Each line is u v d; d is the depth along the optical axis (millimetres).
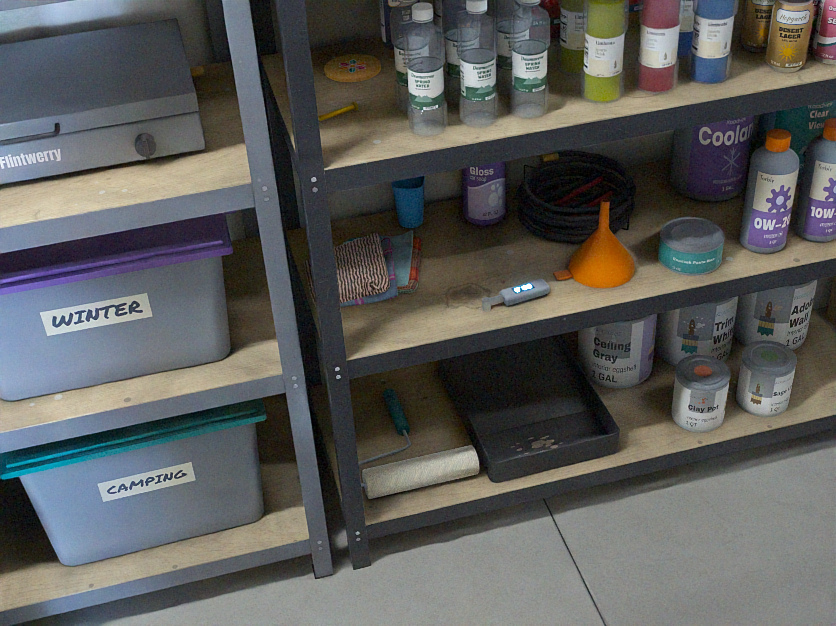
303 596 2254
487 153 1810
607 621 2169
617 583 2239
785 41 1883
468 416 2377
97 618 2238
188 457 2090
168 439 2026
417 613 2207
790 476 2439
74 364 1916
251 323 2075
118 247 1838
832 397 2452
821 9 1898
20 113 1712
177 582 2192
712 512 2371
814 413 2416
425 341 2008
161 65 1819
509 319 2045
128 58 1847
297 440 2055
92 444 2005
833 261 2148
